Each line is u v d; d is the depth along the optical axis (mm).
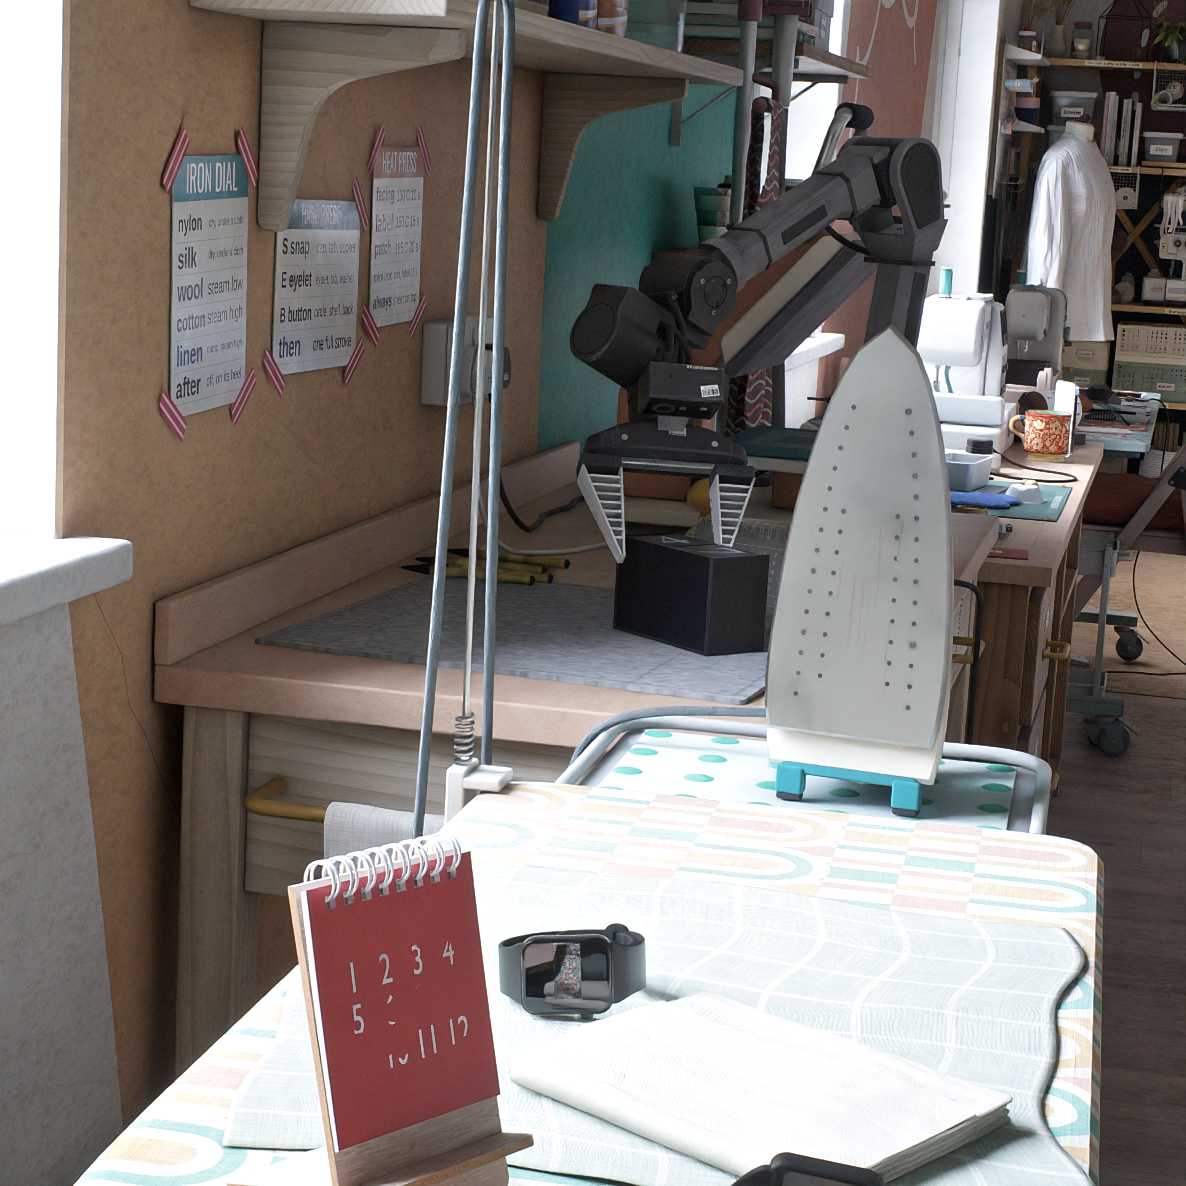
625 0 2648
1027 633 3440
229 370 1981
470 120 1413
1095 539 5806
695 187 3498
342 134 2194
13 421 1707
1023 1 9478
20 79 1666
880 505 1523
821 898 1301
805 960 1198
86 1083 1843
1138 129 9141
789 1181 858
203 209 1899
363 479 2339
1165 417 9595
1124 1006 3890
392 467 2422
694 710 1672
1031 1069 1066
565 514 2805
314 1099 989
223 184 1933
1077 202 8736
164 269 1844
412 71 2369
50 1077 1780
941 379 4940
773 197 3045
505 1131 968
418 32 1953
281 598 2107
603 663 1960
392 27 1958
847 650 1531
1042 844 1438
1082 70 9465
